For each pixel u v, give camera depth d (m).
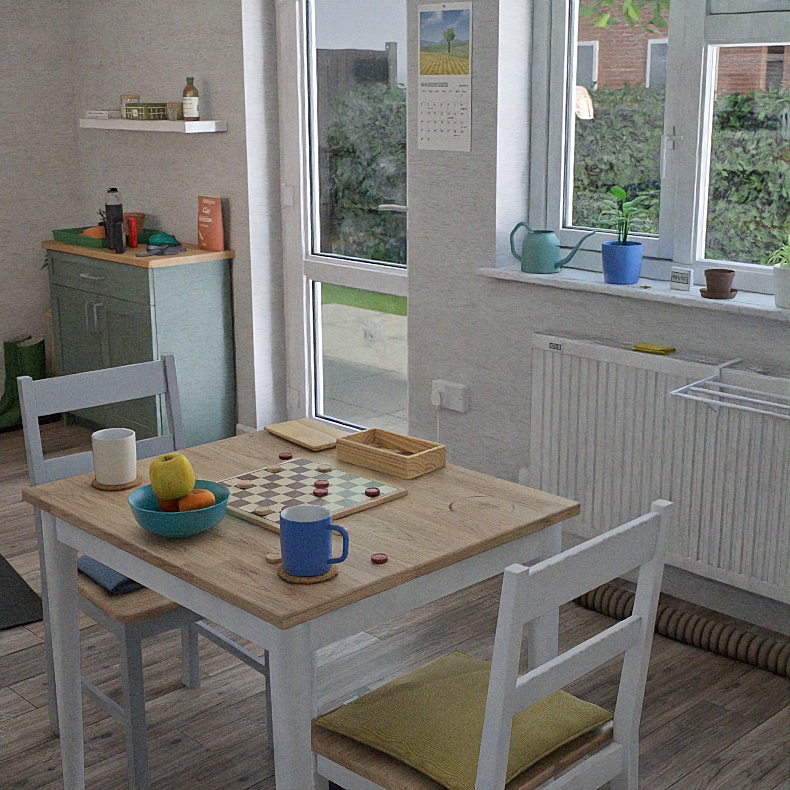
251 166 4.767
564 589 1.716
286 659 1.820
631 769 2.005
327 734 2.000
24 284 5.592
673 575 3.603
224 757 2.768
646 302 3.515
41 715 2.956
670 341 3.480
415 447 2.480
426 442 2.456
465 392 4.086
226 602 1.924
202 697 3.038
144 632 2.501
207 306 4.888
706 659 3.222
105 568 2.610
